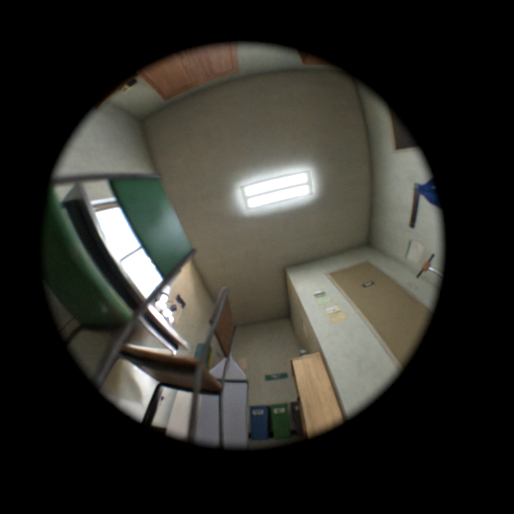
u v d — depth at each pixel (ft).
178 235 1.668
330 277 6.558
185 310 6.435
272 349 8.787
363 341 3.243
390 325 3.144
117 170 3.821
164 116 5.078
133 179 1.111
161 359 1.083
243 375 2.850
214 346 8.086
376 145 4.799
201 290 8.778
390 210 5.396
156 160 6.088
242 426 1.699
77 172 2.281
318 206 7.020
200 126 5.424
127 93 2.961
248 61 3.284
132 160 4.617
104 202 3.570
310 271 7.611
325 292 5.839
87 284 0.600
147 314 2.049
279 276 9.130
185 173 6.444
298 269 8.152
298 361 3.811
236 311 10.813
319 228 7.575
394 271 5.034
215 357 7.684
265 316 11.060
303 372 3.411
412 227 4.162
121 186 0.971
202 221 7.577
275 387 6.273
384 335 2.994
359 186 6.343
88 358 1.706
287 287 9.389
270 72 4.073
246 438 1.459
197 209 7.281
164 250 1.378
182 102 4.808
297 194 6.567
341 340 3.642
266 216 7.381
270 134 5.570
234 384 2.635
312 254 8.343
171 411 2.985
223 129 5.511
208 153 6.025
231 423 1.764
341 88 4.026
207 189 6.813
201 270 9.055
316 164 6.067
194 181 6.630
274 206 7.129
